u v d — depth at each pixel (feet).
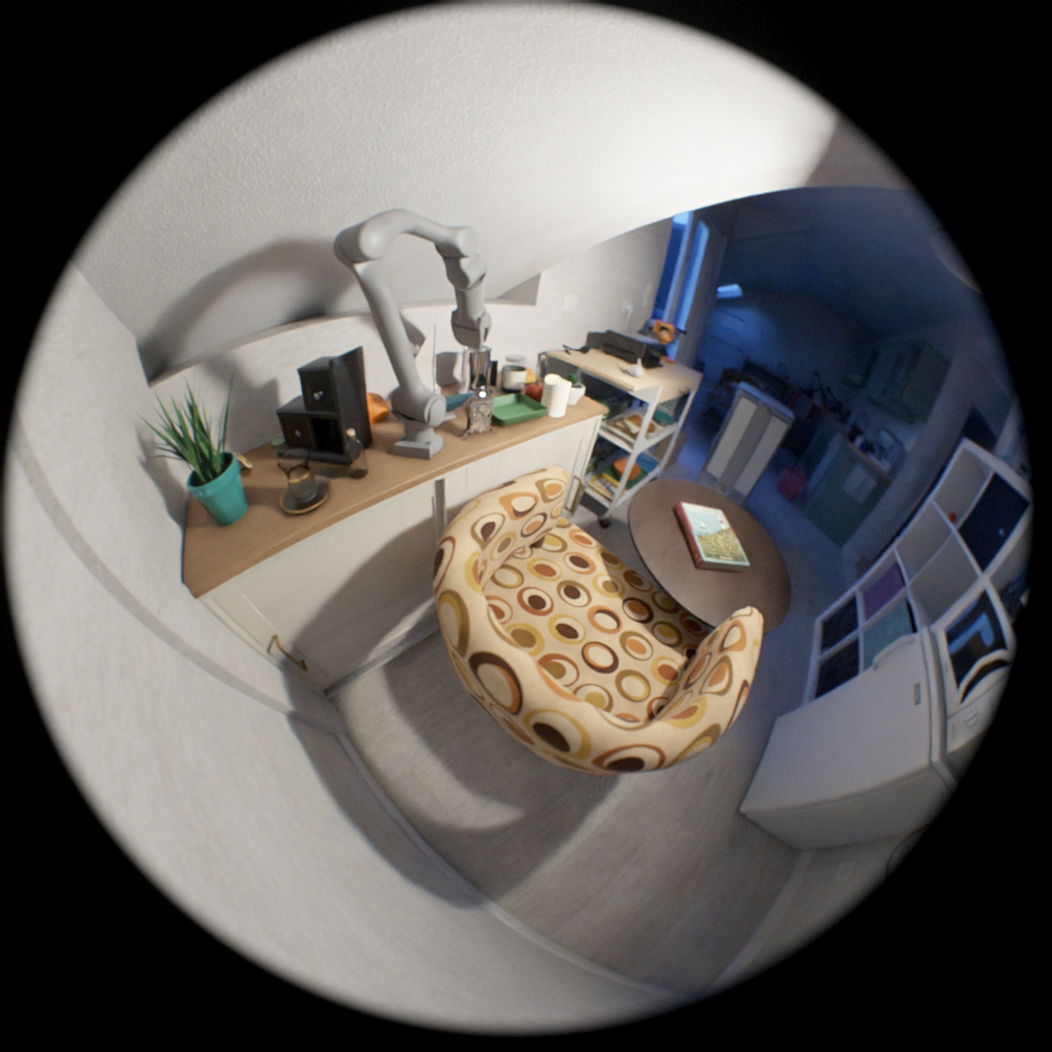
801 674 3.414
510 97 0.465
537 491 2.322
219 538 1.299
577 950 0.845
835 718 1.696
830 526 6.423
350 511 1.673
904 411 3.642
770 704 3.095
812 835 1.026
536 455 2.903
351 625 2.467
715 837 1.787
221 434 1.679
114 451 0.572
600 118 0.607
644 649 2.373
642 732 1.075
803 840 1.122
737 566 2.560
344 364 1.536
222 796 0.449
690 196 1.286
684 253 4.841
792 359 11.703
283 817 0.682
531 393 2.875
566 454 3.363
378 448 2.121
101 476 0.414
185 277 0.670
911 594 1.718
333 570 1.989
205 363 1.281
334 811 1.134
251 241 0.817
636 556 5.080
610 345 3.914
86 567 0.295
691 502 3.364
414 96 0.363
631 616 2.618
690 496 3.454
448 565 1.626
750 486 5.306
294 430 1.829
